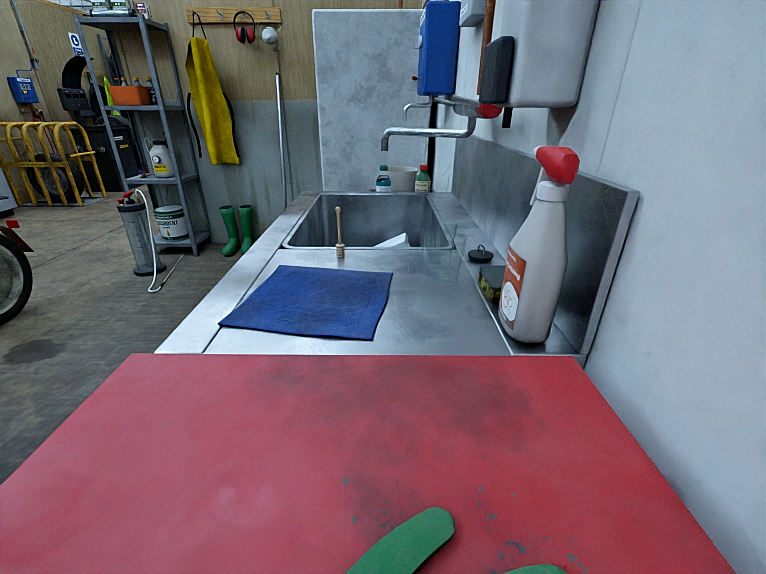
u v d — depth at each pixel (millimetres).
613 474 301
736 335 297
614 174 455
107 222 4183
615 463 310
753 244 284
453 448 324
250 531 260
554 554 247
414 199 1402
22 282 2361
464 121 1289
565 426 346
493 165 892
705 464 324
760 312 278
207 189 3333
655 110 387
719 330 312
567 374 413
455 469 305
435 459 314
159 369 419
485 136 1026
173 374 411
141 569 238
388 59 1787
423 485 292
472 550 249
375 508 275
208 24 2779
